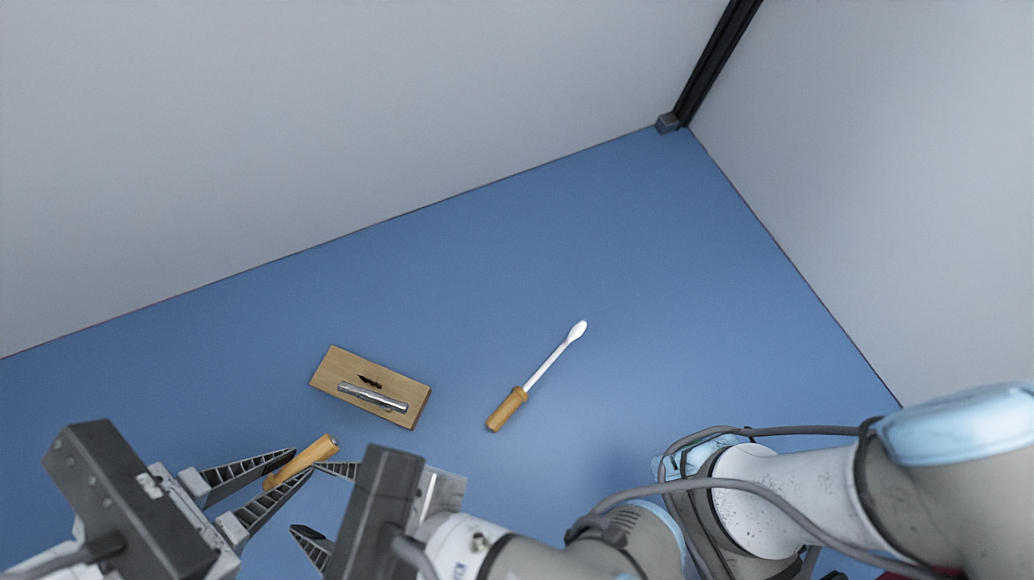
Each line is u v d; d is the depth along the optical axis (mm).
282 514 583
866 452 276
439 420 635
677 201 792
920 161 529
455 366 665
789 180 699
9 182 431
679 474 425
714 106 780
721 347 693
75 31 352
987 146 469
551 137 749
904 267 591
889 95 532
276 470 602
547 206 777
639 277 732
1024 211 461
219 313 681
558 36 566
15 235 483
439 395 648
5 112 379
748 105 716
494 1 485
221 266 674
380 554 256
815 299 730
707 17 655
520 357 674
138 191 501
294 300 694
